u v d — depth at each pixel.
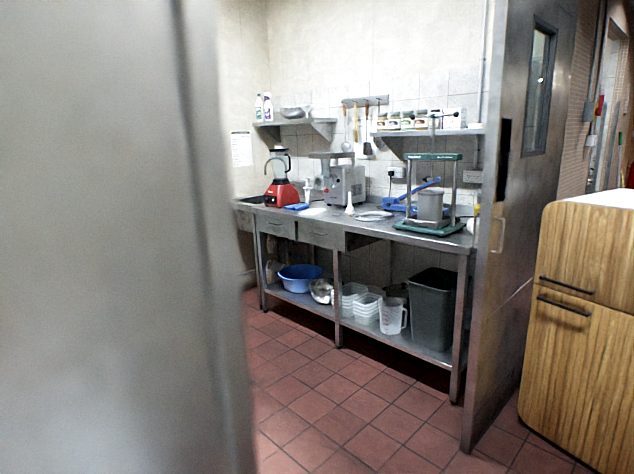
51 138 0.324
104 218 0.365
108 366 0.390
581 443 1.558
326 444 1.750
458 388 1.944
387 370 2.283
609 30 2.815
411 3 2.334
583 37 2.061
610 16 2.462
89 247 0.360
